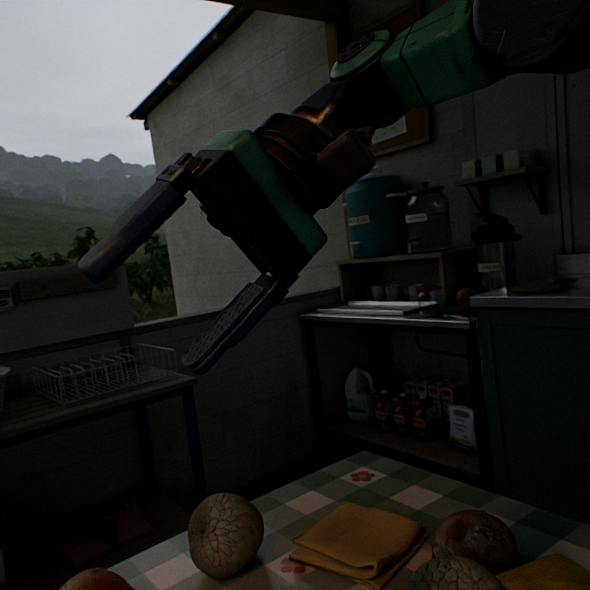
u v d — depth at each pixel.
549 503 2.011
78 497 2.343
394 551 0.736
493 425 2.124
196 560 0.747
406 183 3.045
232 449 2.773
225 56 4.210
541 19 0.234
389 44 0.306
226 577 0.765
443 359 3.034
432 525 0.830
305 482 1.019
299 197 0.293
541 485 2.022
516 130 2.529
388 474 1.012
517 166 2.373
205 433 2.684
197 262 5.075
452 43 0.267
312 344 2.976
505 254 2.385
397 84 0.304
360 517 0.831
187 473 2.630
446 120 2.796
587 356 1.820
